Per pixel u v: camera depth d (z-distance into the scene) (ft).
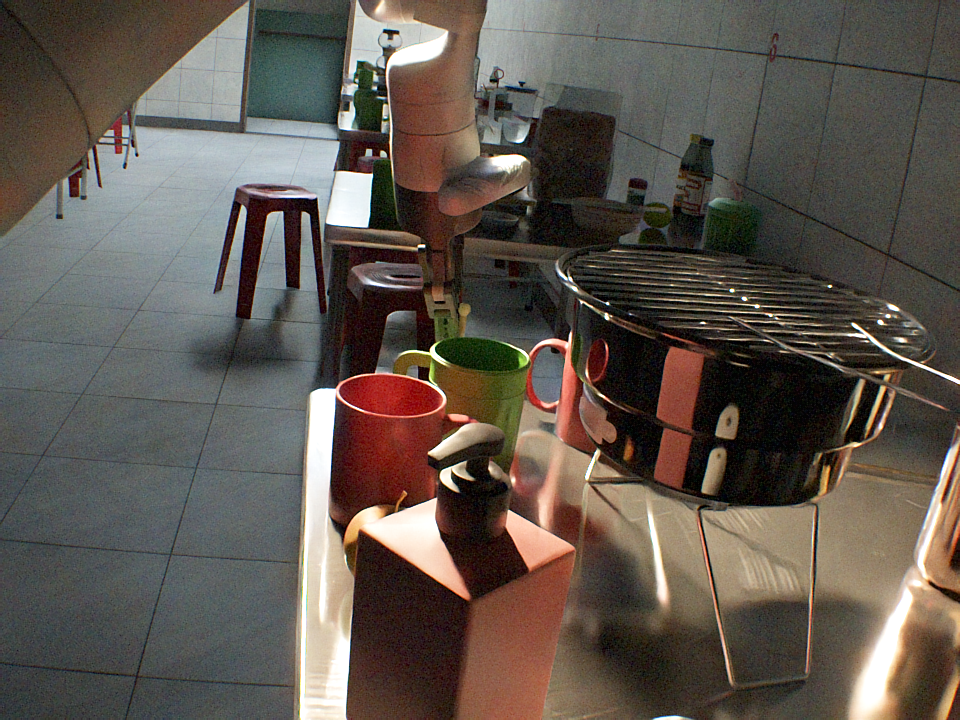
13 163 0.856
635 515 2.421
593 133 6.676
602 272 1.986
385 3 2.137
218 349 9.877
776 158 6.135
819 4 5.578
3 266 11.699
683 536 2.340
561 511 2.395
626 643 1.874
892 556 2.340
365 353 7.762
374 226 5.345
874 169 4.924
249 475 7.325
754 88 6.517
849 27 5.211
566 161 6.721
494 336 11.528
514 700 1.452
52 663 4.817
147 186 17.800
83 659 4.907
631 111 9.370
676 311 2.353
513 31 16.346
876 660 1.881
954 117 4.202
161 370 9.107
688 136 7.774
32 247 12.733
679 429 1.724
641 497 2.525
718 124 7.147
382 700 1.448
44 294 10.852
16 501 6.362
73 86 0.881
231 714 4.719
